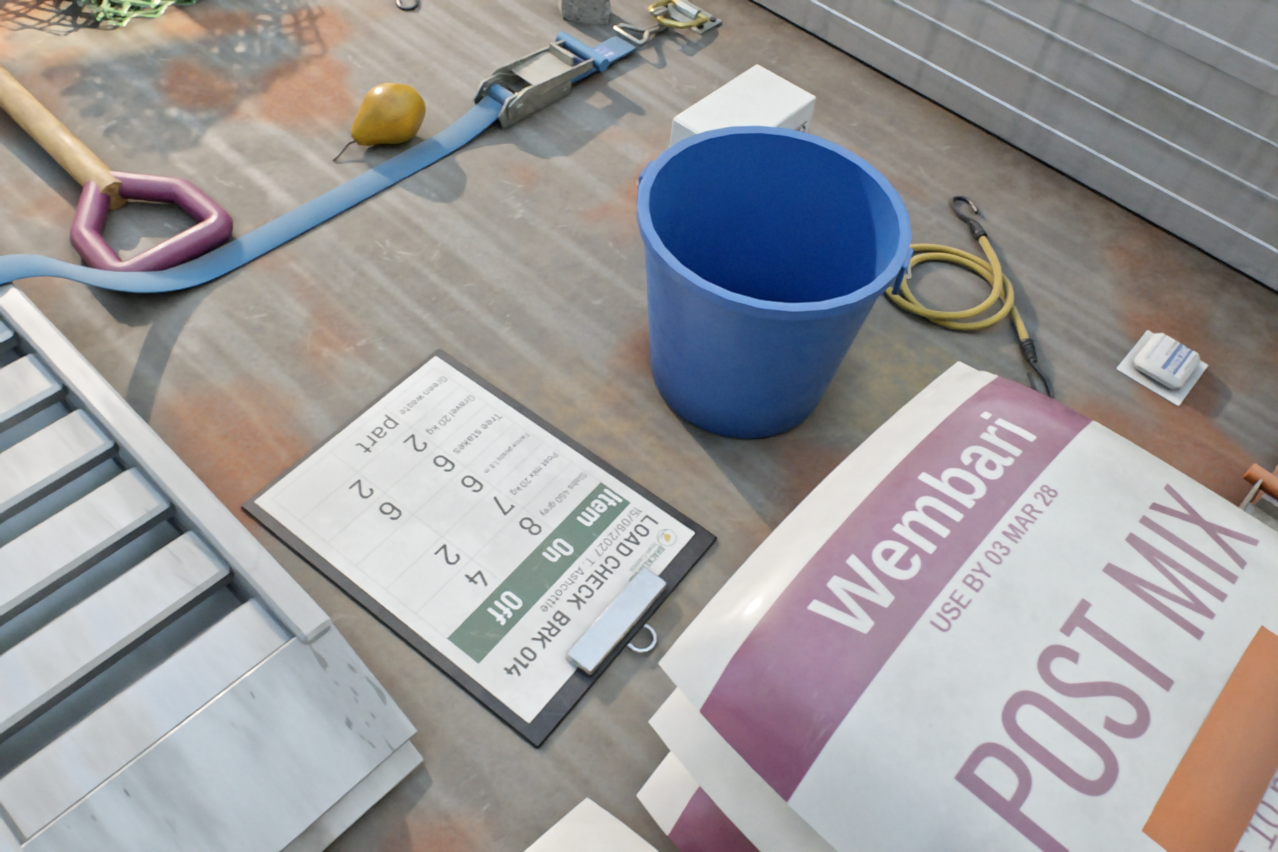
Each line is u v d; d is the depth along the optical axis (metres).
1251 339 1.081
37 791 0.622
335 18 1.305
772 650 0.511
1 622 0.696
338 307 1.005
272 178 1.111
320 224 1.074
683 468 0.920
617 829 0.577
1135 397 1.017
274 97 1.197
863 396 0.989
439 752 0.748
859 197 0.899
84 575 0.767
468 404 0.940
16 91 1.103
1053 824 0.457
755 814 0.577
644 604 0.822
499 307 1.022
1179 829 0.457
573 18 1.341
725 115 1.012
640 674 0.797
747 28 1.368
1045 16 1.138
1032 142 1.230
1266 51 1.006
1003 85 1.218
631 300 1.043
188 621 0.751
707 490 0.908
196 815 0.633
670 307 0.843
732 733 0.514
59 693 0.664
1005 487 0.568
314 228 1.069
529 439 0.921
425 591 0.821
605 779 0.745
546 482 0.895
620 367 0.987
